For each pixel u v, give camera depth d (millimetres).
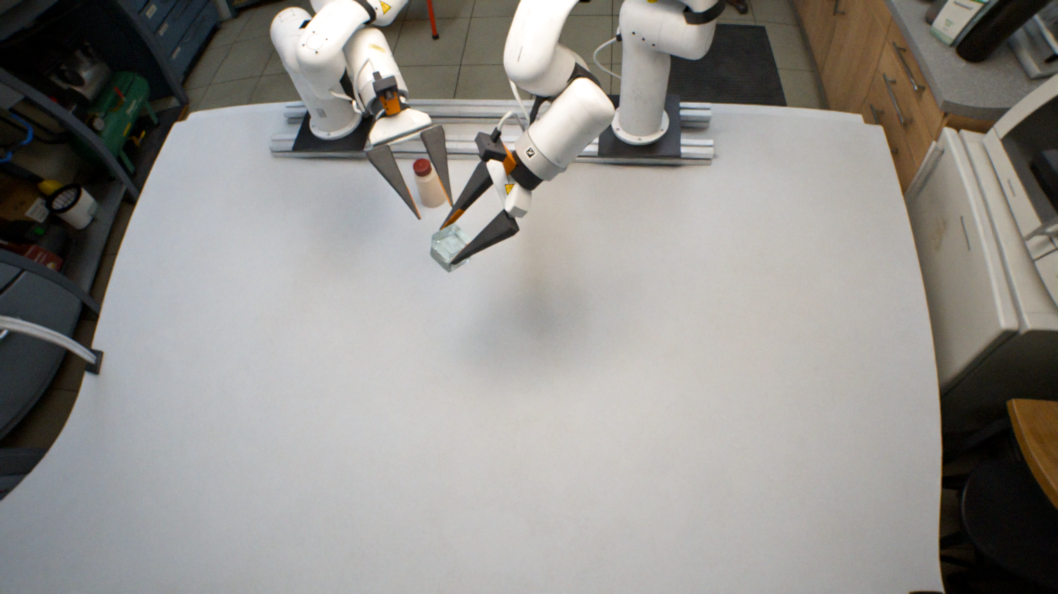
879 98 1627
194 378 1120
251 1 2836
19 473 1092
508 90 2437
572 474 987
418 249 1220
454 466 1008
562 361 1082
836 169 1238
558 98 763
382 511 982
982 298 1029
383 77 907
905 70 1321
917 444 956
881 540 887
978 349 1040
